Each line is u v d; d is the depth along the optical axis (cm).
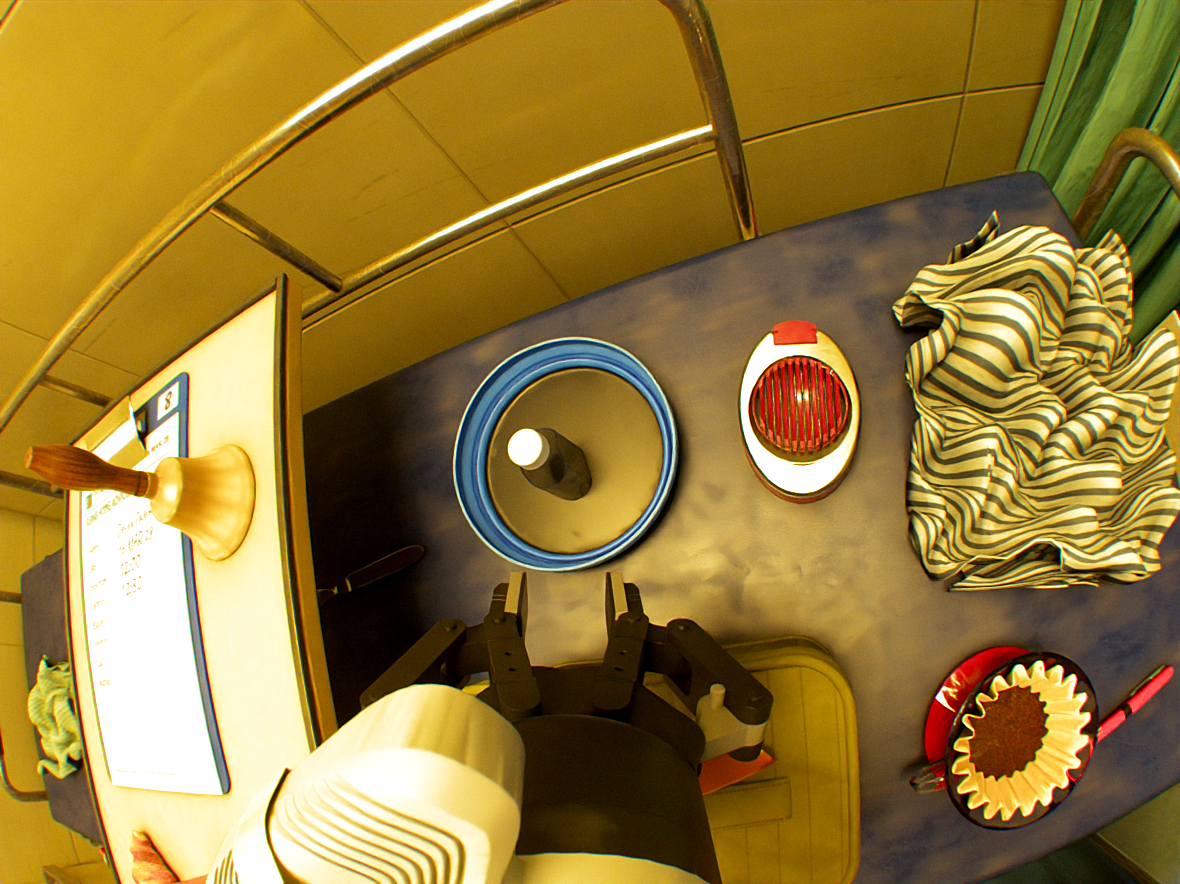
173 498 32.1
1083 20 32.9
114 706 39.6
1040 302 30.2
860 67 48.7
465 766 7.3
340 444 57.9
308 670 32.5
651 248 78.2
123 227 47.7
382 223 62.2
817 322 43.9
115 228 47.3
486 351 53.8
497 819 7.3
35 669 82.3
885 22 42.2
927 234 41.7
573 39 43.7
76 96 30.4
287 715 32.4
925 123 57.0
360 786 7.1
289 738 32.1
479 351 54.1
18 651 94.2
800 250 45.4
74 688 43.1
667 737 16.6
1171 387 23.6
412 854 7.3
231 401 39.5
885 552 39.0
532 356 49.5
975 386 32.9
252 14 32.1
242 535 36.0
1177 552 29.1
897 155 63.2
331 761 7.9
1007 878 49.9
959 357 33.0
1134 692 28.3
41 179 36.0
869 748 36.5
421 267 71.9
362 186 55.8
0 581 94.6
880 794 35.3
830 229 44.8
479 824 7.1
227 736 34.1
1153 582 29.7
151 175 43.3
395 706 8.2
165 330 67.1
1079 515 25.6
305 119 30.5
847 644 38.7
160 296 60.6
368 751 7.4
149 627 38.6
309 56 38.4
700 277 48.0
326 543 56.2
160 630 38.0
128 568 41.1
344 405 58.7
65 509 48.4
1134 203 37.6
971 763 30.1
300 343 39.9
